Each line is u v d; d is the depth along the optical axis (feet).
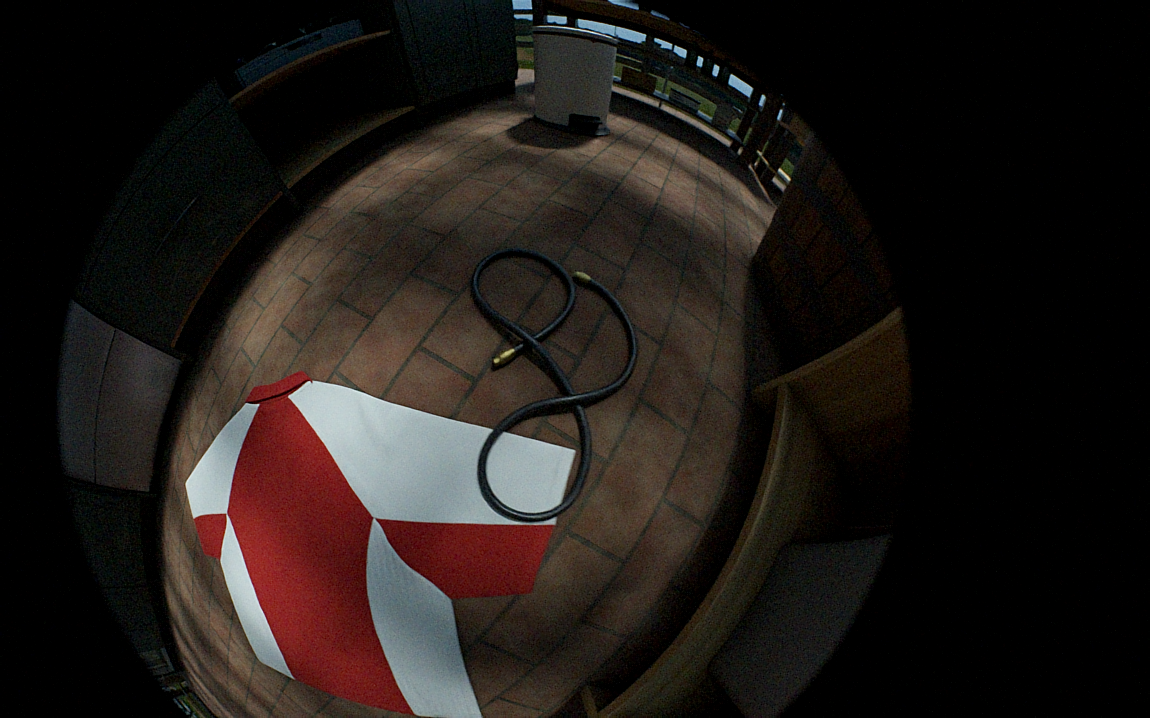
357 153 1.743
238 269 1.534
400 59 0.842
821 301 0.509
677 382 1.076
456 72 1.320
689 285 1.186
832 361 0.389
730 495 0.925
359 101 1.488
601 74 0.875
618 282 1.212
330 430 1.142
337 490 1.073
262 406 1.201
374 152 1.818
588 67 0.818
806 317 0.688
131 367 0.696
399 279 1.312
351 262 1.387
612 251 1.261
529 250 1.246
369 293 1.310
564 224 1.325
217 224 0.950
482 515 1.015
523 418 1.101
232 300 1.504
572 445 1.061
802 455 0.627
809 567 0.305
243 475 1.131
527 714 0.739
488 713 0.758
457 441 1.084
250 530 1.055
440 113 1.993
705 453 0.990
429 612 0.928
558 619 0.895
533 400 1.114
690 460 0.993
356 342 1.247
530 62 4.327
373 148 1.835
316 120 1.757
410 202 1.479
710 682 0.415
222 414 1.257
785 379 0.724
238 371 1.312
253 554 1.022
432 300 1.260
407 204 1.476
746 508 0.891
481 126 1.786
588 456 1.010
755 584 0.540
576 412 1.065
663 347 1.118
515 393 1.126
